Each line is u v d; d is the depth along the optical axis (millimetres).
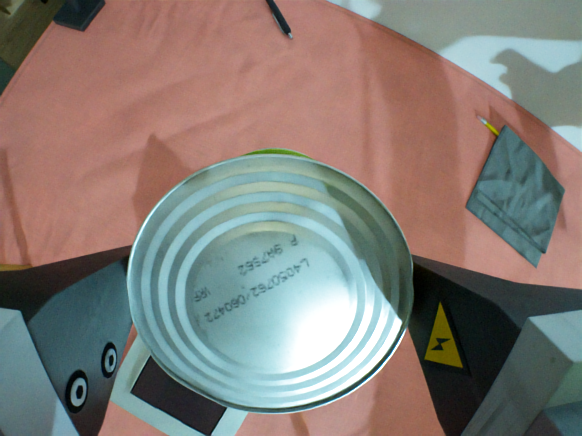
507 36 344
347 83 408
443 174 406
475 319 57
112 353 66
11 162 341
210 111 381
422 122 414
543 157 437
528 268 405
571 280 414
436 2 351
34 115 353
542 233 411
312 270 78
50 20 553
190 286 78
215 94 384
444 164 409
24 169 342
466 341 59
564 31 295
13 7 465
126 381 322
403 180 398
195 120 377
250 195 73
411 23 404
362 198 74
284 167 72
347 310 81
